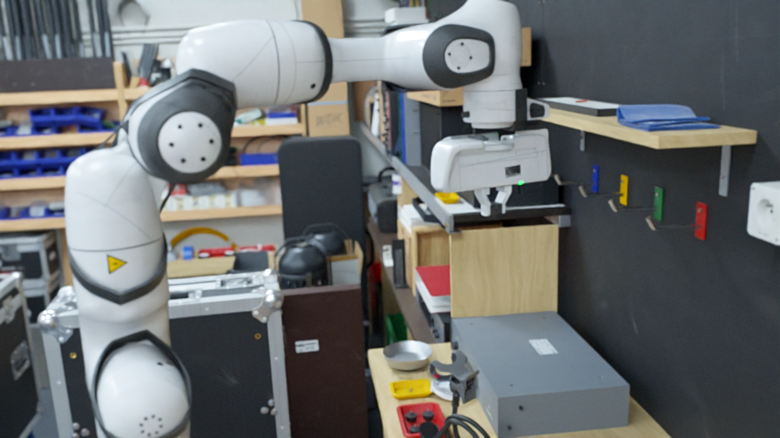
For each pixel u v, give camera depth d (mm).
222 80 852
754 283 1078
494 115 1058
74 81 4117
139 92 4173
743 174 1087
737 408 1145
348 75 1057
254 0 4316
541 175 1142
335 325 2340
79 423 1646
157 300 890
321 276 2867
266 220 4635
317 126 4319
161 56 4325
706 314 1217
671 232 1317
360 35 4437
